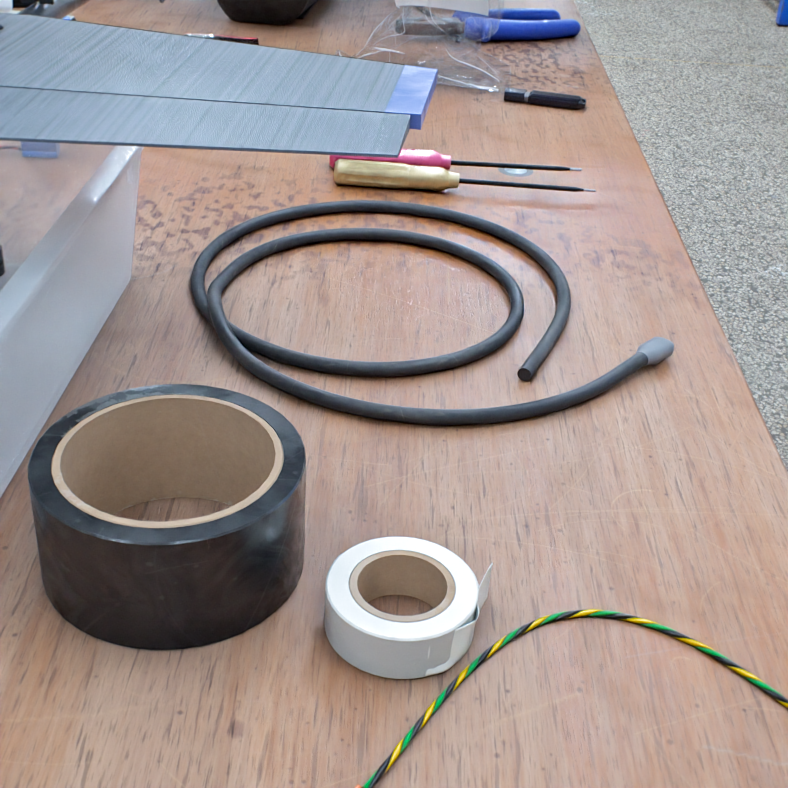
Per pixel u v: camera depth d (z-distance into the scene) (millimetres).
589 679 397
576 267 672
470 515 470
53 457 407
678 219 2569
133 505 463
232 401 444
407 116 432
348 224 706
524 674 397
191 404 445
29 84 453
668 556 455
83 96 443
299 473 407
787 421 1886
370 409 521
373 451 504
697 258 2401
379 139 414
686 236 2493
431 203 740
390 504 473
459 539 456
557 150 835
